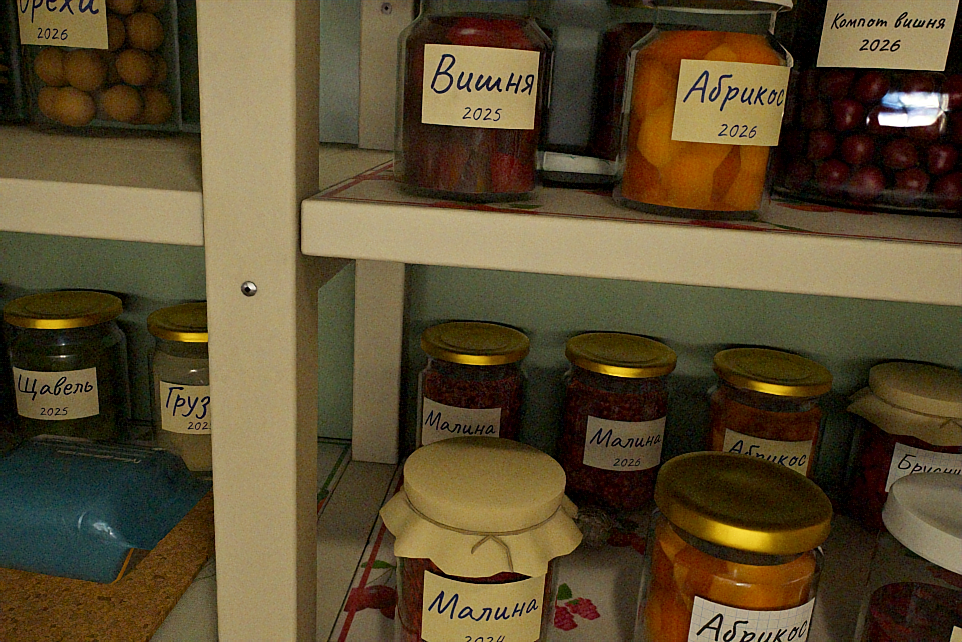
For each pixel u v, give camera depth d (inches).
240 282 13.55
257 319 13.71
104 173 14.91
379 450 26.75
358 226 13.28
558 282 26.30
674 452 27.61
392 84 23.43
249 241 13.34
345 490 24.88
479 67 13.20
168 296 27.60
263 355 13.88
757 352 25.34
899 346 25.93
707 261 12.95
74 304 25.89
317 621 18.81
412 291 26.81
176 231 13.58
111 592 19.09
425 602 15.87
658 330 26.46
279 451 14.37
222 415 14.27
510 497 15.43
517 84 13.47
